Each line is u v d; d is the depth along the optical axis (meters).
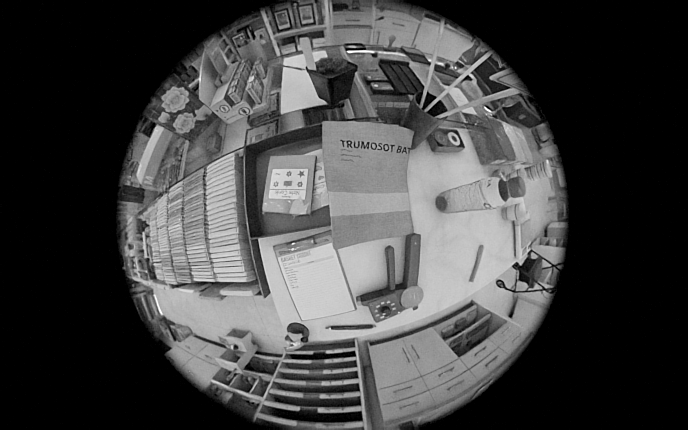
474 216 0.302
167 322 0.929
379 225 0.293
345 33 0.653
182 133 0.227
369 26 0.509
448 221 0.301
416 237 0.267
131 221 0.226
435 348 0.727
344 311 0.283
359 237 0.268
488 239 0.298
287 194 0.277
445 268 0.293
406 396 0.400
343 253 0.296
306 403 0.466
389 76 0.282
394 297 0.255
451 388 0.323
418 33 0.595
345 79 0.215
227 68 0.184
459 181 0.308
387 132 0.247
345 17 0.472
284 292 0.290
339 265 0.290
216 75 0.180
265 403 0.349
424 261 0.295
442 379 0.423
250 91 0.222
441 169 0.309
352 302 0.285
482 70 0.255
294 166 0.281
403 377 0.565
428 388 0.401
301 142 0.309
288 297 0.289
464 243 0.297
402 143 0.262
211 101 0.197
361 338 1.080
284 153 0.307
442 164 0.310
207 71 0.144
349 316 0.287
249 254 0.298
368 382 0.823
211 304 1.084
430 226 0.300
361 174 0.277
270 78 0.283
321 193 0.289
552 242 0.752
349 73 0.201
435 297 0.289
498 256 0.294
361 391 0.492
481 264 0.293
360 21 0.517
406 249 0.283
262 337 1.070
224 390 0.417
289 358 0.907
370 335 1.082
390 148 0.265
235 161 0.284
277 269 0.293
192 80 0.427
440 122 0.192
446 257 0.295
